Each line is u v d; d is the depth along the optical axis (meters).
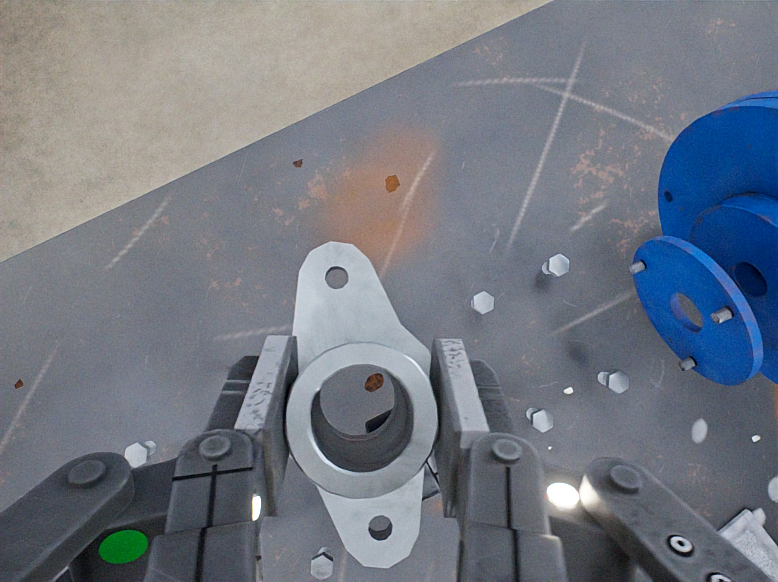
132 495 0.085
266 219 0.388
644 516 0.081
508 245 0.390
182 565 0.065
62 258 0.384
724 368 0.249
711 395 0.386
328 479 0.111
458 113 0.395
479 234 0.390
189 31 1.274
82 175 1.250
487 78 0.397
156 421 0.378
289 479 0.377
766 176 0.239
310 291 0.155
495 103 0.396
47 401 0.378
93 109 1.259
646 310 0.295
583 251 0.391
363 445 0.143
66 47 1.267
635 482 0.085
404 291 0.387
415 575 0.375
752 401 0.387
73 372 0.379
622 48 0.400
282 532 0.375
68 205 1.245
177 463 0.087
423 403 0.115
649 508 0.082
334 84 1.273
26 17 1.269
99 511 0.078
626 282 0.390
